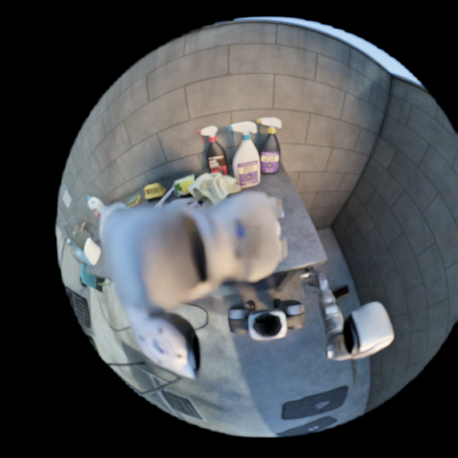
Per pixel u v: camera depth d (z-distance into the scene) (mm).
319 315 986
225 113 441
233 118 472
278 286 923
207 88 304
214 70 230
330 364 662
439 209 252
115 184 458
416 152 318
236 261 89
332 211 1282
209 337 834
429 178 285
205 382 500
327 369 629
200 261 91
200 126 459
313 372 631
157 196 493
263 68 267
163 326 82
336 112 475
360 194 969
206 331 865
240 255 91
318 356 739
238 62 219
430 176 273
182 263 52
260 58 213
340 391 375
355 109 437
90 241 229
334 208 1244
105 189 421
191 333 114
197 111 388
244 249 95
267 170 588
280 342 851
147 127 331
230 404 333
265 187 553
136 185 563
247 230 100
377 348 70
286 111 479
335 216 1376
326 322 297
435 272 264
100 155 221
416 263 444
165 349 64
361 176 903
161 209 52
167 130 404
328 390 434
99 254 296
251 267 101
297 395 451
